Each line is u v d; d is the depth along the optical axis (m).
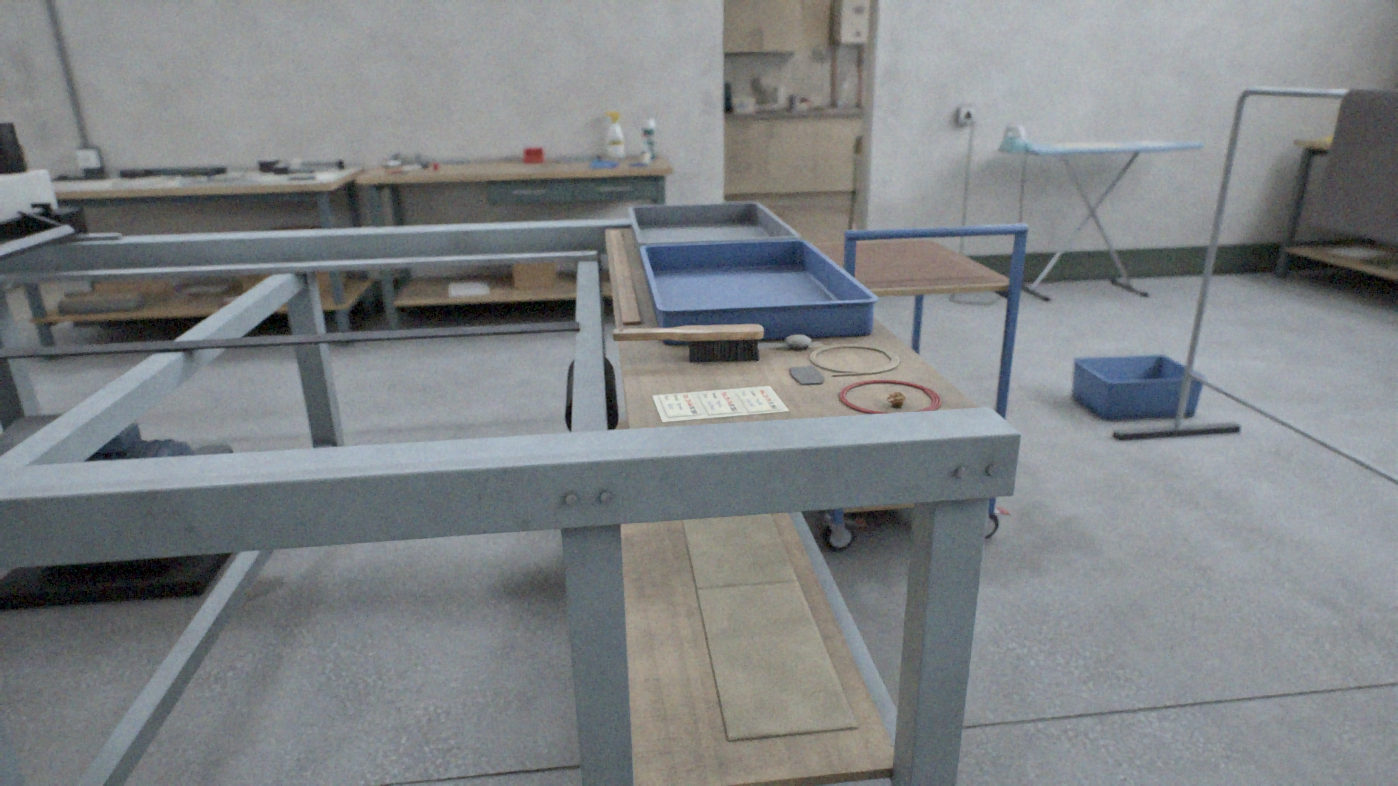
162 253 2.622
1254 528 2.679
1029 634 2.205
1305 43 5.305
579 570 1.193
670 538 2.225
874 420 1.215
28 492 1.049
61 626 2.305
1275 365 4.076
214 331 2.039
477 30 4.747
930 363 4.184
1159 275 5.732
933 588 1.272
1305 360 4.135
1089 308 5.052
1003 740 1.864
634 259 2.318
